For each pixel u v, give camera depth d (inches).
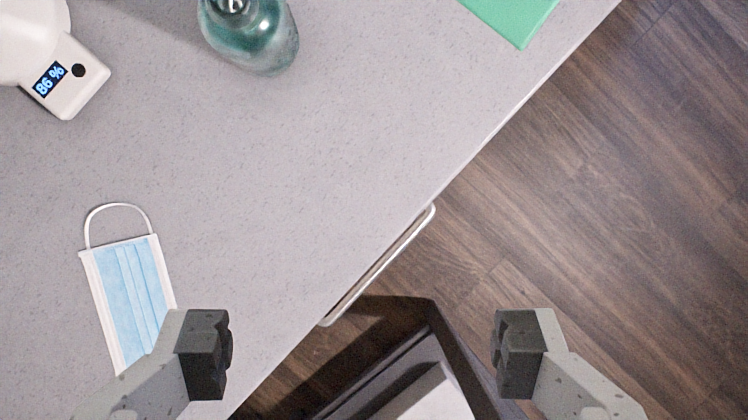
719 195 60.18
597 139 58.58
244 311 22.56
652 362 62.17
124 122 21.34
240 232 22.14
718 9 57.63
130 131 21.39
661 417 63.09
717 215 60.46
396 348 54.90
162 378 5.53
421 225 25.36
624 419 5.08
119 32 20.92
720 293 61.62
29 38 19.34
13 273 21.80
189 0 20.92
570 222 59.55
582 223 59.64
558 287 60.39
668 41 57.73
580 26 21.94
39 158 21.32
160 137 21.49
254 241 22.22
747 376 63.10
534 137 58.15
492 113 22.16
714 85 58.62
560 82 57.58
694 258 60.92
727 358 62.67
